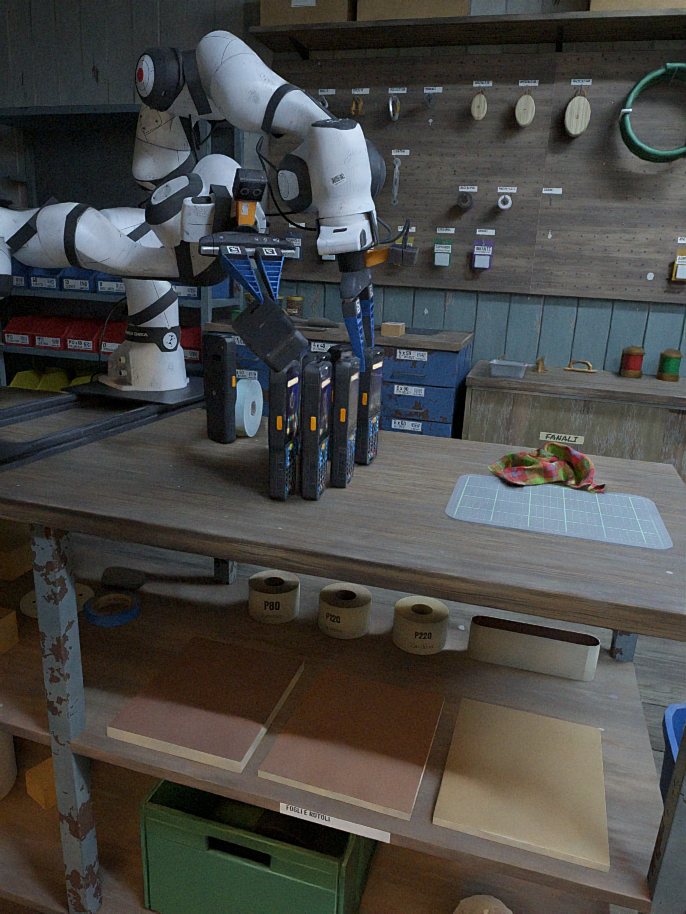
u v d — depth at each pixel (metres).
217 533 0.832
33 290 3.121
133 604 1.384
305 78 2.832
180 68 1.147
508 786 0.961
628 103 2.412
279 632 1.354
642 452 2.398
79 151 3.247
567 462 1.111
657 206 2.581
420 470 1.125
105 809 1.365
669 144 2.514
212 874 1.080
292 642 1.321
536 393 2.446
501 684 1.218
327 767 0.981
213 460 1.124
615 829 0.907
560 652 1.237
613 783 0.991
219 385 1.189
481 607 2.548
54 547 0.930
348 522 0.886
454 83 2.673
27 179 3.338
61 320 3.383
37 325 3.258
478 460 1.200
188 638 1.316
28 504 0.906
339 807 0.925
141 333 1.449
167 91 1.167
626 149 2.560
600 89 2.532
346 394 0.962
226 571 1.530
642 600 0.712
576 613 0.723
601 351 2.809
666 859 0.780
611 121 2.550
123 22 3.025
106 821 1.336
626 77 2.497
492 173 2.721
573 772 0.993
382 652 1.302
